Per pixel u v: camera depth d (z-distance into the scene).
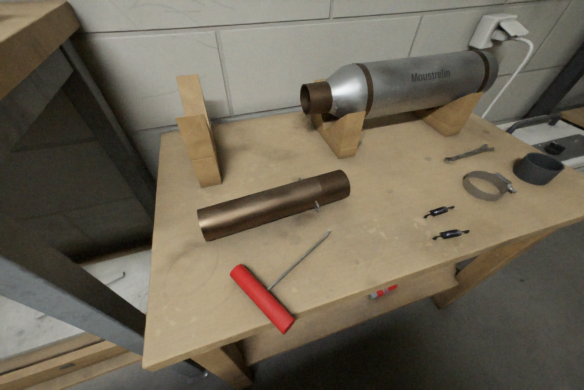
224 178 0.472
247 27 0.504
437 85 0.496
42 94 0.326
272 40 0.535
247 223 0.362
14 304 0.670
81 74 0.425
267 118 0.630
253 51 0.539
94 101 0.455
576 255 1.032
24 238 0.245
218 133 0.580
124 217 0.745
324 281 0.332
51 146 0.545
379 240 0.378
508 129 0.758
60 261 0.282
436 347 0.791
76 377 0.575
